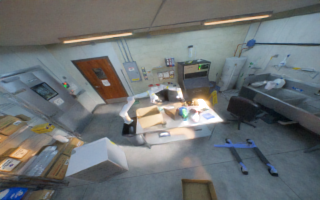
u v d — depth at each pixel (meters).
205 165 1.798
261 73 2.639
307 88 1.934
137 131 1.647
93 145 1.553
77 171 1.247
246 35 2.865
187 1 0.698
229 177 1.614
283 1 1.109
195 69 2.853
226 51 3.126
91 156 1.399
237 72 3.133
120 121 3.080
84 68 2.983
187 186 1.571
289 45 2.071
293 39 1.995
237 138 2.172
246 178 1.579
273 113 2.307
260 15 1.797
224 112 2.907
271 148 1.919
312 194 1.357
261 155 1.741
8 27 0.756
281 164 1.684
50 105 2.181
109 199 1.548
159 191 1.562
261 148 1.940
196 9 0.957
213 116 1.715
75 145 2.143
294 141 1.983
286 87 2.238
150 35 2.562
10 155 1.300
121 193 1.593
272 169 1.545
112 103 4.087
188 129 2.255
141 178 1.737
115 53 2.794
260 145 1.991
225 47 3.036
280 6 1.413
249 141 1.990
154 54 2.935
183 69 2.805
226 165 1.762
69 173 1.238
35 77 2.036
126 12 0.767
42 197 1.443
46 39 1.648
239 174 1.632
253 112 1.787
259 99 2.287
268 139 2.077
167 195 1.512
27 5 0.466
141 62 3.055
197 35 2.720
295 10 1.877
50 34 1.257
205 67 2.842
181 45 2.850
